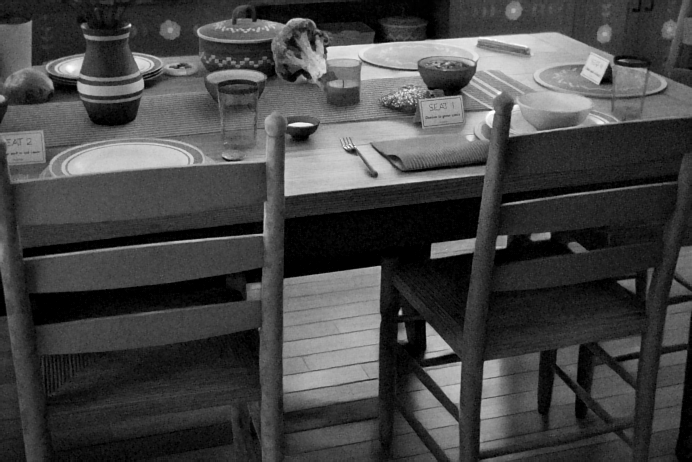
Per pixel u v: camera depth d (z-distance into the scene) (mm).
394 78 2340
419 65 2202
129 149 1802
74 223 1561
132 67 1970
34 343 1557
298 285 3073
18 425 2379
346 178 1731
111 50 1940
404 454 2287
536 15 4448
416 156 1778
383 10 4709
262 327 1662
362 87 2265
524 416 2432
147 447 2303
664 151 1746
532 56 2561
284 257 1764
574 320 1921
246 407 2146
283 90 2236
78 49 3893
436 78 2178
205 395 1692
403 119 2051
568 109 1985
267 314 1643
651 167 1860
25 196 1439
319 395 2509
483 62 2499
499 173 1656
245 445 2067
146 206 1476
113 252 1510
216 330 1627
